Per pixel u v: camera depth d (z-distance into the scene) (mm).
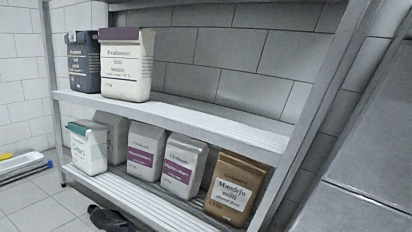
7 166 1553
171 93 1105
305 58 674
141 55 750
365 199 350
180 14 882
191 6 837
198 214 1052
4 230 1159
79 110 1694
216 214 1014
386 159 308
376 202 340
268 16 686
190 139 998
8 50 1381
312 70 676
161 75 1093
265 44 734
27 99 1649
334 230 408
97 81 992
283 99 779
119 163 1410
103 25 1177
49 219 1240
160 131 1086
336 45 362
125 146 1371
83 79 982
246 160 836
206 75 940
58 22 1404
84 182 1280
